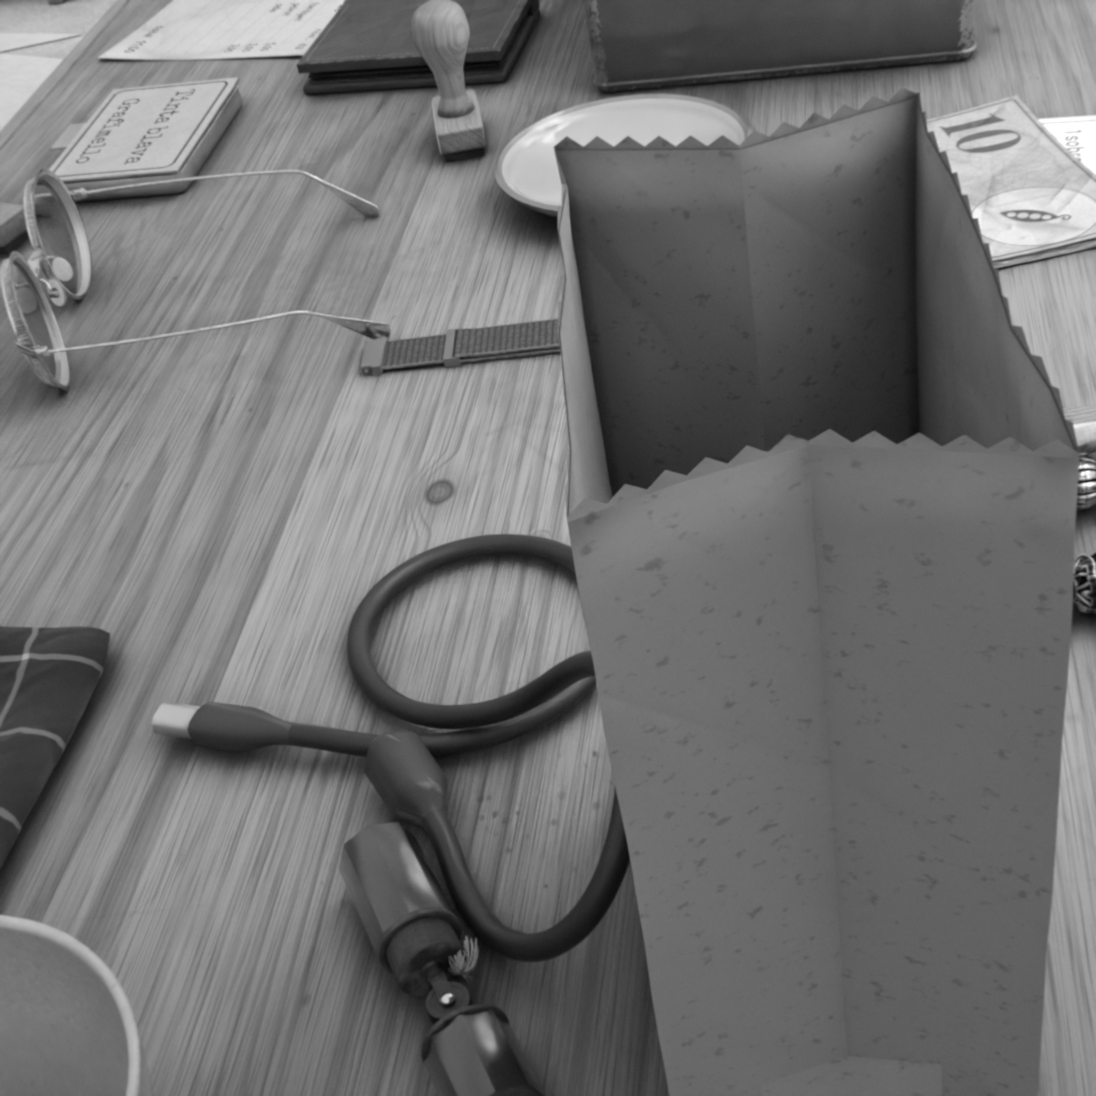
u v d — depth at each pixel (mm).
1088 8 789
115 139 813
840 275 328
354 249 710
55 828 460
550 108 795
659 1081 367
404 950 384
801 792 272
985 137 693
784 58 773
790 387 341
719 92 779
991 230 632
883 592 244
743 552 238
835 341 337
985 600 238
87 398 645
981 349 273
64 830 458
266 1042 392
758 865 280
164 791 465
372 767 438
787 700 259
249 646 509
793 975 300
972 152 684
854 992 308
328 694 486
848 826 279
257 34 938
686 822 268
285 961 410
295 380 631
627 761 255
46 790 472
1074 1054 356
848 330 337
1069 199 640
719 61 779
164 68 919
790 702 260
